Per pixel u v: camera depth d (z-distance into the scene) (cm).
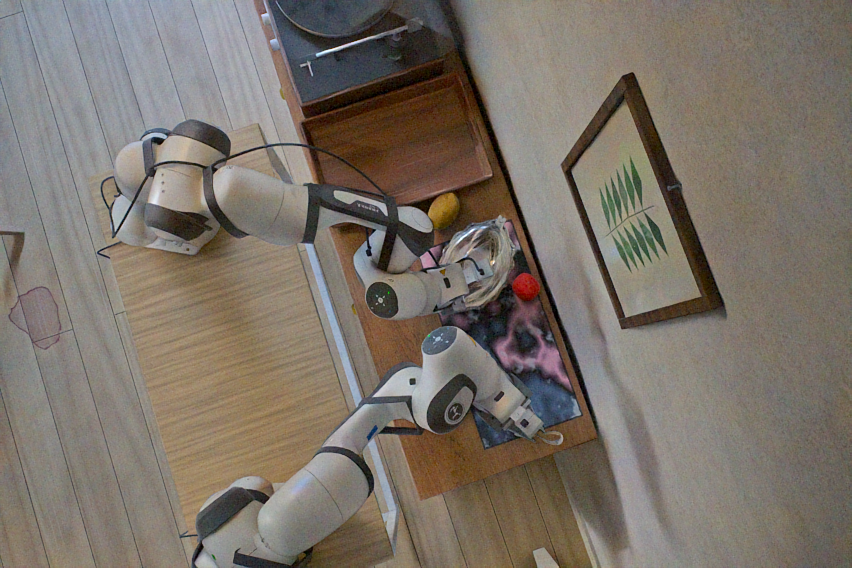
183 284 197.1
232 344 195.4
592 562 253.5
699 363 104.8
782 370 82.1
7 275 266.6
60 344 264.0
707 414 108.3
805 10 59.0
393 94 182.1
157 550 256.4
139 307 196.4
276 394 194.0
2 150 271.7
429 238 145.3
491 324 180.2
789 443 86.2
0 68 275.1
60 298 265.8
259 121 273.2
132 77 274.9
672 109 87.1
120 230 160.4
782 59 63.9
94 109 273.5
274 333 195.8
